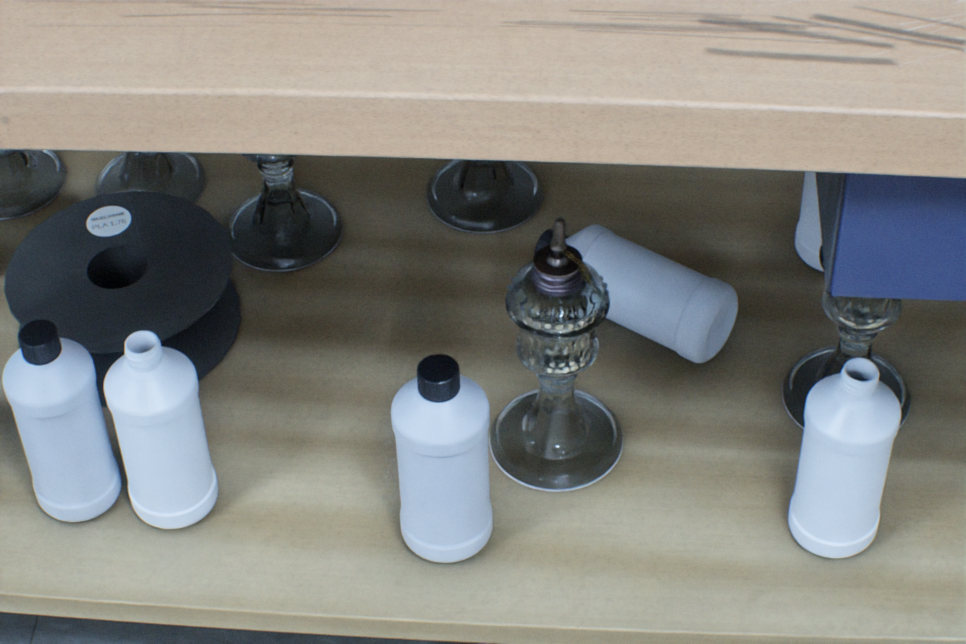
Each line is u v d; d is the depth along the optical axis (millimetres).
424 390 1287
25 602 1381
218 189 1713
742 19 904
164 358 1336
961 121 849
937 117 849
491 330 1571
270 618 1367
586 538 1407
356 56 888
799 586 1368
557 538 1407
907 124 854
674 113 861
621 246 1541
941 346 1545
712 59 880
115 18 918
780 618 1347
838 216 942
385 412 1506
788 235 1650
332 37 900
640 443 1475
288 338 1569
